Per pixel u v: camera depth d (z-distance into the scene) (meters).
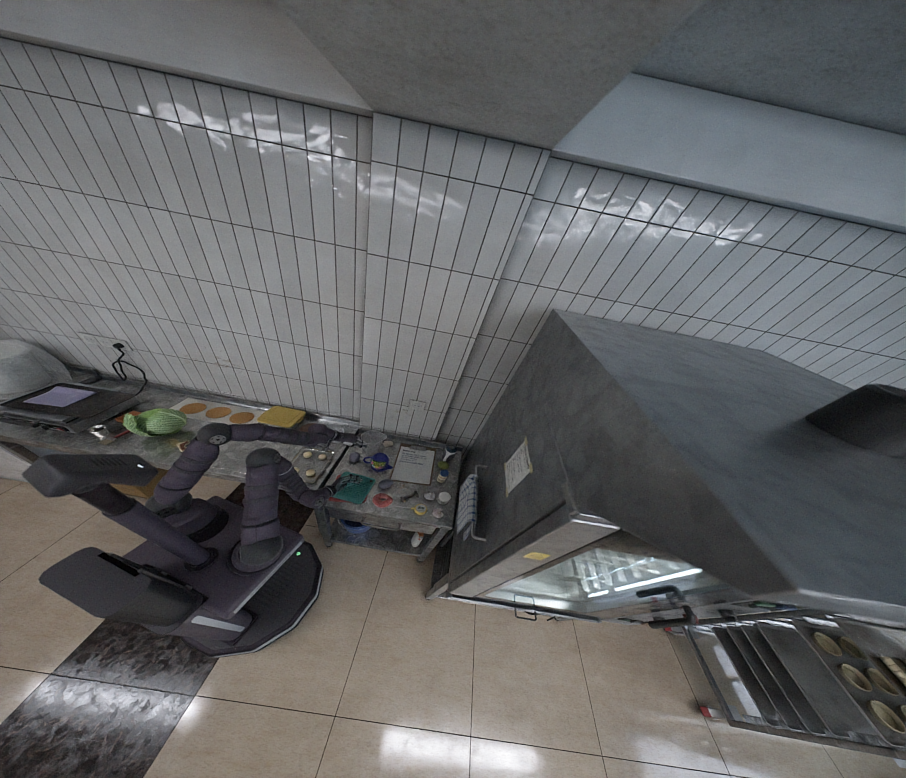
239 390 1.716
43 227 1.115
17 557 1.507
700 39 0.511
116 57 0.726
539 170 0.774
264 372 1.576
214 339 1.440
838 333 1.063
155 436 1.456
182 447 1.412
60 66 0.778
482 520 1.069
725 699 1.523
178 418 1.435
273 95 0.768
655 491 0.377
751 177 0.737
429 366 1.327
